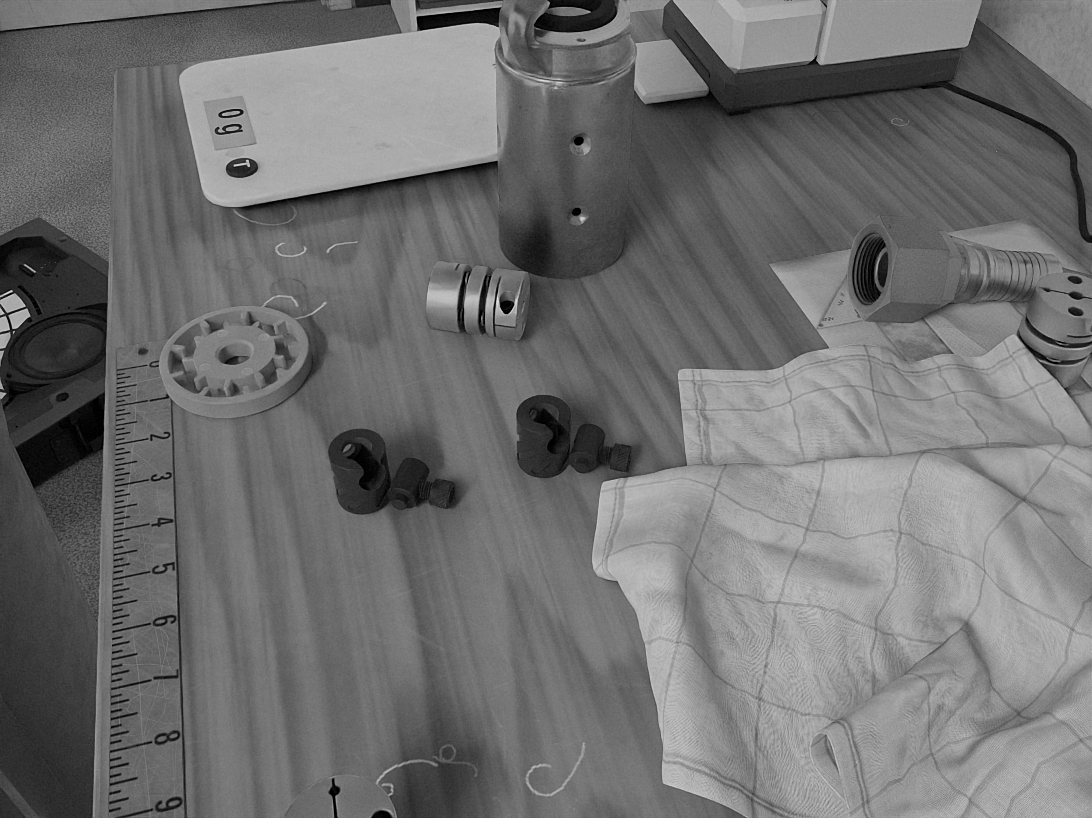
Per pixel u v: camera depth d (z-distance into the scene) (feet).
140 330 1.723
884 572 1.315
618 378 1.656
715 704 1.200
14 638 3.013
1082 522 1.352
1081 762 1.105
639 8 7.944
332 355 1.686
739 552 1.384
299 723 1.232
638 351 1.702
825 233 1.939
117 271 1.833
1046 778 1.094
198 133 2.047
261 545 1.415
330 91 2.171
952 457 1.382
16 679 3.048
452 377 1.653
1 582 2.921
